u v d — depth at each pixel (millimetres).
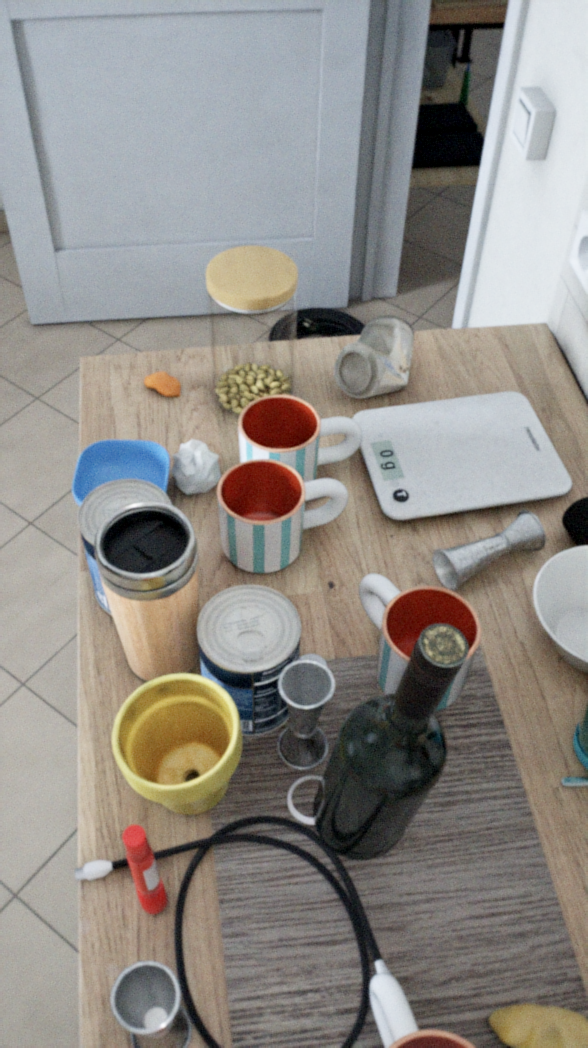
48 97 2171
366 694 877
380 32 2169
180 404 1131
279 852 778
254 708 808
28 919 1608
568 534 1011
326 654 908
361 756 656
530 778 828
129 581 745
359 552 990
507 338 1225
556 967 721
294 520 922
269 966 719
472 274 1549
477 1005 702
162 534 791
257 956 723
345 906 745
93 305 2624
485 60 3861
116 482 896
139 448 1031
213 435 1098
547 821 802
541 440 1078
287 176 2399
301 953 725
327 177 2398
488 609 946
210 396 1141
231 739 736
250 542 927
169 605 777
